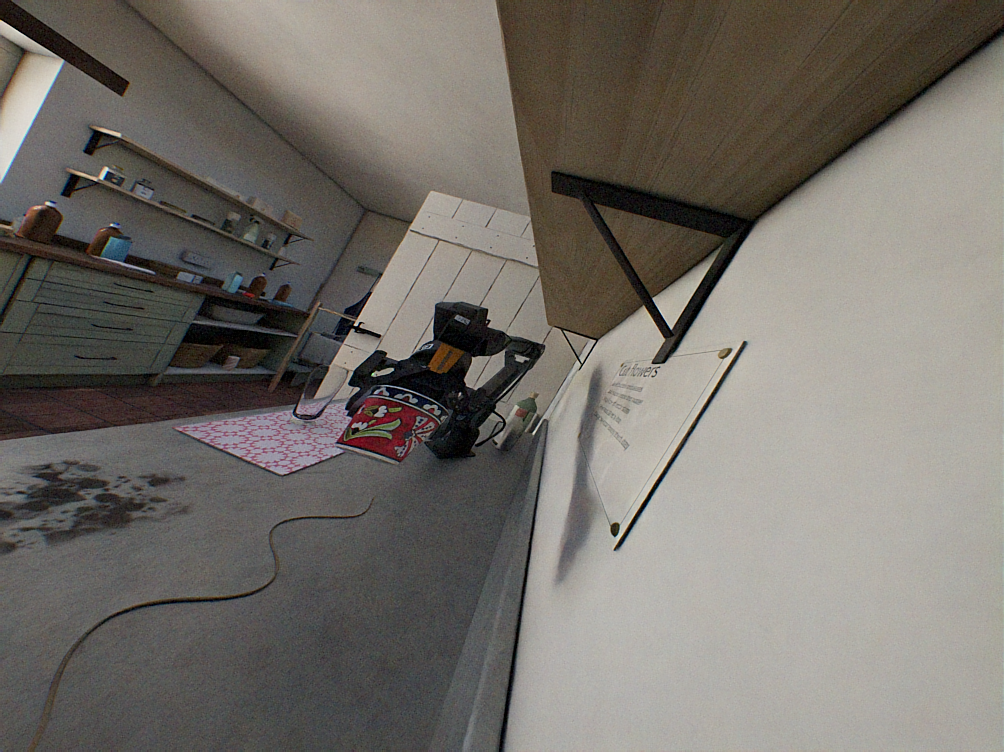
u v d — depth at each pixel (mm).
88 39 1250
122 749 130
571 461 314
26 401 1224
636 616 96
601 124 168
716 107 138
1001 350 51
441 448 564
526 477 468
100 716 137
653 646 83
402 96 1283
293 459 384
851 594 51
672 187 197
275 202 2184
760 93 127
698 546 89
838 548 56
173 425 374
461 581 283
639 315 441
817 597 55
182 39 1392
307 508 310
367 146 1772
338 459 425
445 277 1140
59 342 1288
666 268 312
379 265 2880
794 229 144
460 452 598
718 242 238
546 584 185
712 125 147
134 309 1447
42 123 1259
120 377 1581
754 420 96
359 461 439
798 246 132
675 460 127
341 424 543
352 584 243
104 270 1278
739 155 158
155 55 1413
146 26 1352
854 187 117
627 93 146
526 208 1865
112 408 1370
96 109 1352
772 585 64
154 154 1448
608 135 173
